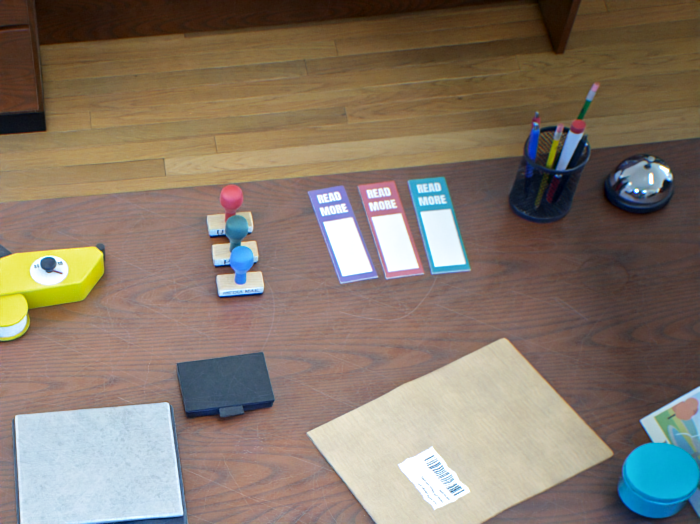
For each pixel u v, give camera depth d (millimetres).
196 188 1931
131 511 1603
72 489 1622
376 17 3466
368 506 1639
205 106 3323
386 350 1769
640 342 1761
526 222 1875
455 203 1899
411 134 3248
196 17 3421
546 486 1646
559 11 3324
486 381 1732
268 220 1895
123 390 1749
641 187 1850
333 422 1706
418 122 3268
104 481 1626
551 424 1694
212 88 3355
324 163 3210
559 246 1851
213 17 3426
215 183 3188
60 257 1819
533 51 3378
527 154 1808
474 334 1777
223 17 3428
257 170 3206
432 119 3271
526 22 3433
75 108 3334
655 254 1837
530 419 1699
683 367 1738
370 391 1735
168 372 1761
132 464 1638
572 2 3242
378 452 1680
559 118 3256
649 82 3305
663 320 1778
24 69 3082
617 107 3266
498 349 1758
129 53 3430
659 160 1864
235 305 1817
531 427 1692
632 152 1935
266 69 3384
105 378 1760
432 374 1740
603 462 1667
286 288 1829
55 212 1916
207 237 1882
